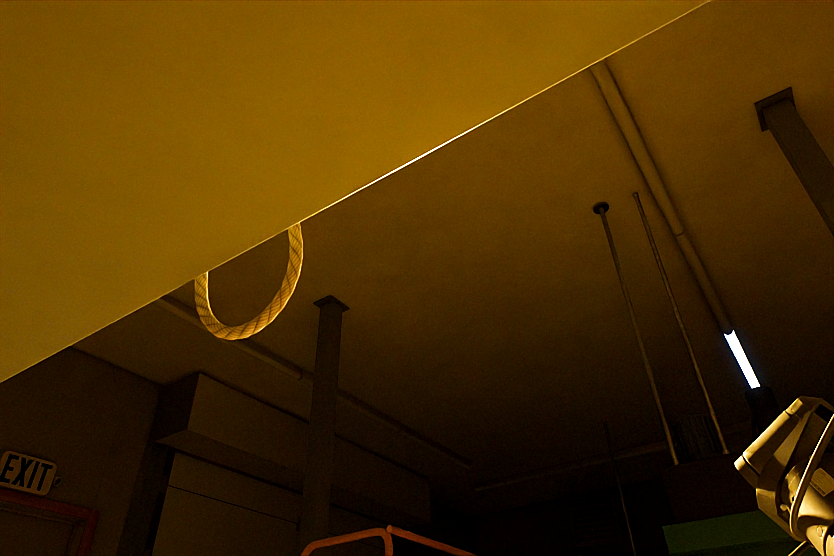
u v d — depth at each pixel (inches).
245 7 9.93
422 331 152.86
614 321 151.50
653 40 88.75
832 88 96.55
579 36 10.52
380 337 154.67
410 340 156.29
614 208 117.79
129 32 10.23
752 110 99.59
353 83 11.15
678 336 158.36
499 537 279.48
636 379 177.95
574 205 116.78
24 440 136.81
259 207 13.74
